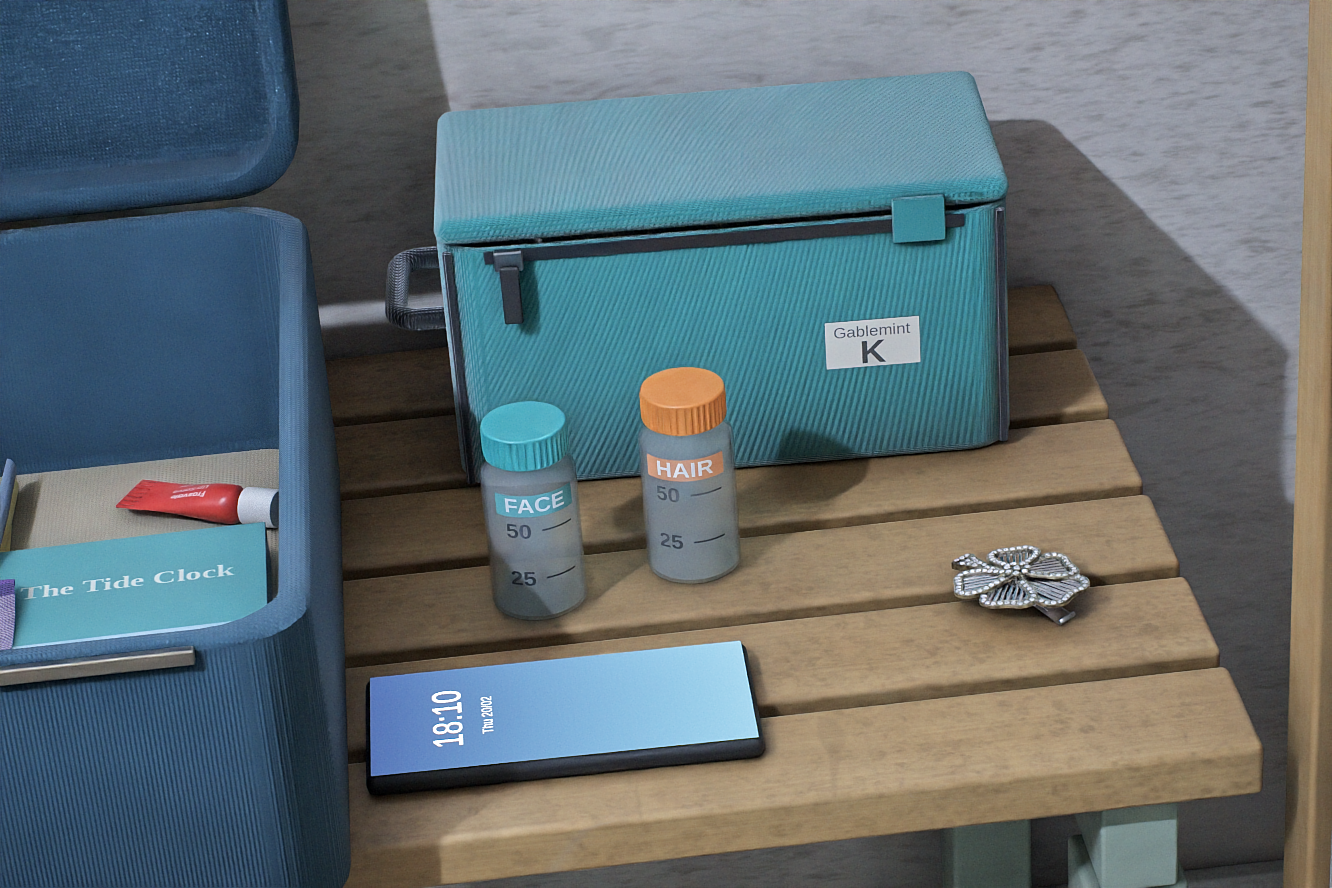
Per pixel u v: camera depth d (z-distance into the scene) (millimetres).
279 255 1413
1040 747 1251
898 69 1530
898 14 1517
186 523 1413
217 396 1454
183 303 1431
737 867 1739
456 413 1440
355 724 1295
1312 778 1251
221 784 1147
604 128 1455
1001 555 1357
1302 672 1245
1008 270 1586
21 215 1418
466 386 1424
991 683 1297
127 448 1462
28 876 1158
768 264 1398
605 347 1413
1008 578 1332
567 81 1517
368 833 1231
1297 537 1230
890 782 1238
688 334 1412
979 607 1339
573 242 1390
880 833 1243
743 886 1745
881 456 1450
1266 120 1561
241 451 1465
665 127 1451
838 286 1404
